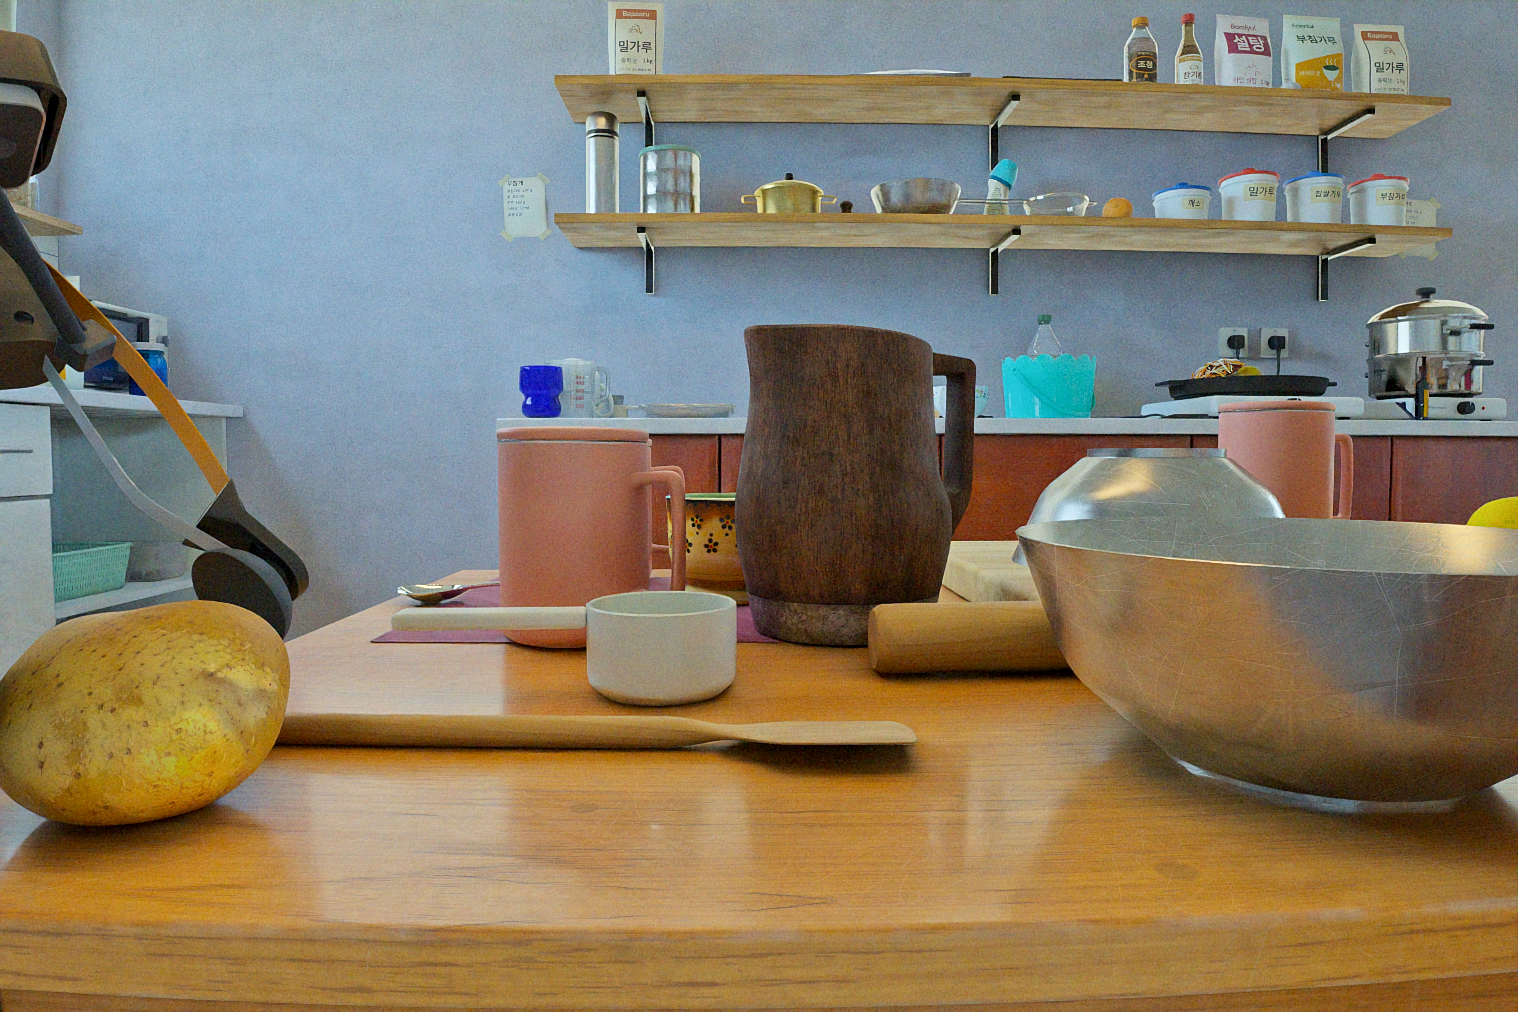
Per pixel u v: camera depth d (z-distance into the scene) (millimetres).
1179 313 2237
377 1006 213
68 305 300
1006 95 2012
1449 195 2232
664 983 197
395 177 2190
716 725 322
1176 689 258
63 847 231
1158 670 261
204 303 2198
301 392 2213
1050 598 305
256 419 2215
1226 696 246
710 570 622
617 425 1685
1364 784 248
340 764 303
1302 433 673
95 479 2193
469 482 2231
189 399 2210
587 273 2210
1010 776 293
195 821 252
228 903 205
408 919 200
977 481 1713
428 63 2177
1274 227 1991
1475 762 228
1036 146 2210
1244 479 588
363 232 2196
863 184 2209
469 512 2235
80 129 2170
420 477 2229
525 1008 198
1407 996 217
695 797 277
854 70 2194
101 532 2200
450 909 205
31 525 1541
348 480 2226
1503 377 2258
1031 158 2212
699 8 2181
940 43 2194
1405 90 2055
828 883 220
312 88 2175
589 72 2185
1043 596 316
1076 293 2231
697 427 1687
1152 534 406
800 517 484
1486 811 252
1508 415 2264
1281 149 2220
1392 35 2081
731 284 2217
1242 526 404
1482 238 2239
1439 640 212
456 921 200
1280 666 233
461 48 2176
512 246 2204
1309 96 1977
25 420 1526
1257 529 402
